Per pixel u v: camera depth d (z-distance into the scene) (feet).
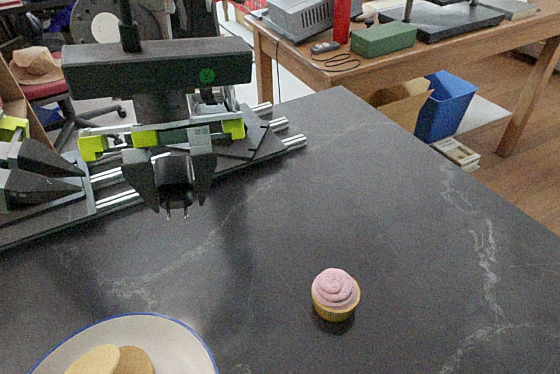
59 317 1.630
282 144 2.382
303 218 2.014
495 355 1.440
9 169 1.198
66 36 8.588
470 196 2.091
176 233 1.968
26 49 6.488
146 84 0.825
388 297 1.642
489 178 6.288
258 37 5.043
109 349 1.308
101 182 2.234
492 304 1.599
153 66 0.804
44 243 1.950
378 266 1.766
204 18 1.807
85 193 2.094
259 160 2.379
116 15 0.898
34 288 1.746
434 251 1.818
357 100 2.931
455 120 6.907
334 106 2.876
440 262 1.769
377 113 2.777
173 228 1.995
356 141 2.523
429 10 4.530
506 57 9.748
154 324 1.474
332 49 4.037
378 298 1.641
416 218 1.983
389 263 1.776
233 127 1.302
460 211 2.009
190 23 1.735
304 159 2.397
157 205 1.295
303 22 4.022
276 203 2.107
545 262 1.747
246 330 1.554
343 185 2.199
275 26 4.419
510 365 1.410
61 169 1.230
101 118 8.183
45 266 1.839
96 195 2.214
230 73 0.879
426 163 2.321
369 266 1.768
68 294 1.715
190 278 1.755
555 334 1.492
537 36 4.974
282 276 1.744
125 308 1.651
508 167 6.481
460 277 1.704
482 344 1.473
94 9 0.895
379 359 1.445
